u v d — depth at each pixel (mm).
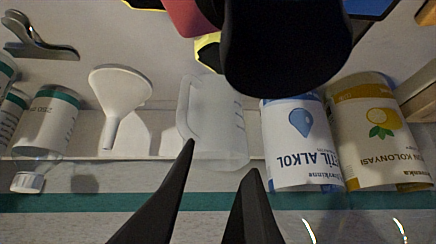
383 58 298
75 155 366
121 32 256
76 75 322
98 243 339
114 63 301
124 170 392
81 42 268
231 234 102
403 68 316
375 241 349
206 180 387
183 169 84
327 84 348
